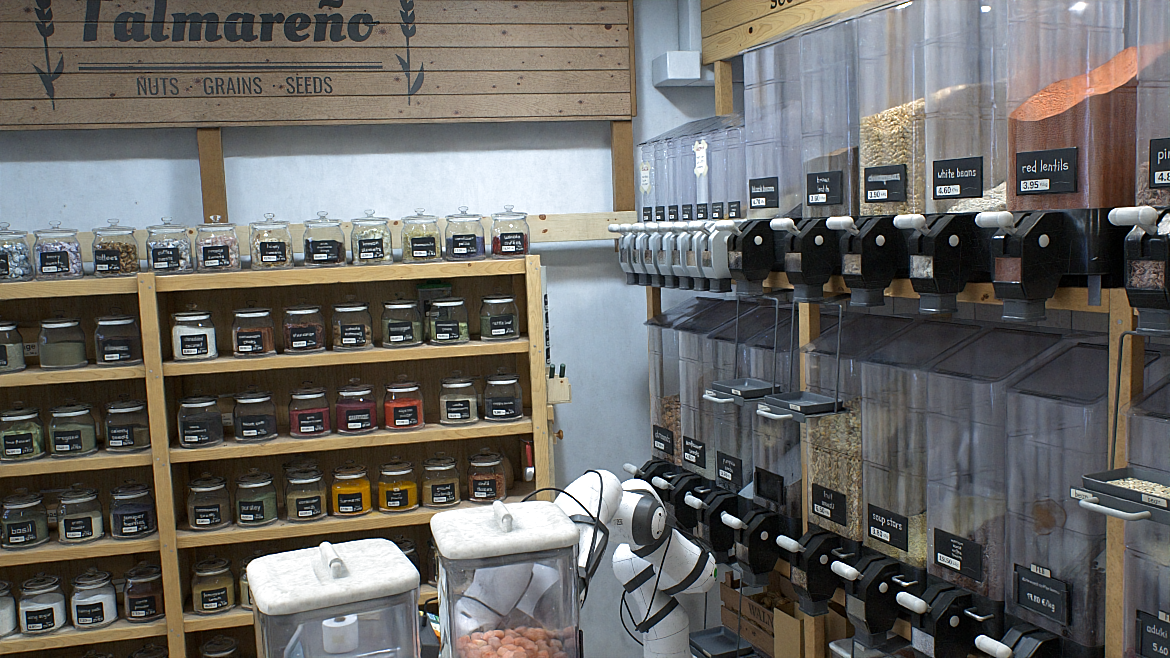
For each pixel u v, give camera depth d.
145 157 3.216
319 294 3.343
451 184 3.435
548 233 3.394
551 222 3.393
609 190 3.558
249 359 3.027
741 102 3.531
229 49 3.129
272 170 3.304
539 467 3.228
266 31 3.147
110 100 3.068
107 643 3.296
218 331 3.283
